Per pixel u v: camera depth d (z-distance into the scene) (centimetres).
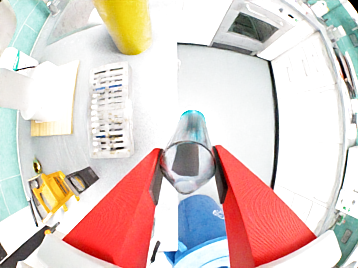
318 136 65.7
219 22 73.8
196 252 53.2
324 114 57.5
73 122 26.9
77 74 26.2
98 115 24.1
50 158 26.7
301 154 85.6
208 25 79.4
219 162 6.1
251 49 106.8
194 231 69.8
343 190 34.0
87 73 26.5
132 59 27.1
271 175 130.5
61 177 25.7
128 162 28.3
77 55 25.8
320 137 63.5
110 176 28.2
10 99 10.5
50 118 24.6
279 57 97.7
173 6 26.7
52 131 25.6
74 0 23.8
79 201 27.9
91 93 23.7
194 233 68.0
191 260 51.4
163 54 27.5
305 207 70.0
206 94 120.7
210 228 67.3
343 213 36.5
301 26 43.4
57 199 20.2
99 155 24.5
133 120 27.9
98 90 23.8
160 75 27.8
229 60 120.4
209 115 121.9
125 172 28.4
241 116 124.1
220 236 57.1
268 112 126.1
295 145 93.9
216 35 91.4
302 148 84.6
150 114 28.1
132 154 27.2
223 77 120.9
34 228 24.7
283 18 46.4
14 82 10.2
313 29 37.4
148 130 28.3
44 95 18.8
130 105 25.3
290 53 80.1
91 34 25.6
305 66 67.0
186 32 90.9
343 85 34.7
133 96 27.7
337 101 41.9
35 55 23.7
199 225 75.3
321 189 56.8
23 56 15.7
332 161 49.6
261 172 129.1
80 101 26.8
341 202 32.4
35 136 25.9
